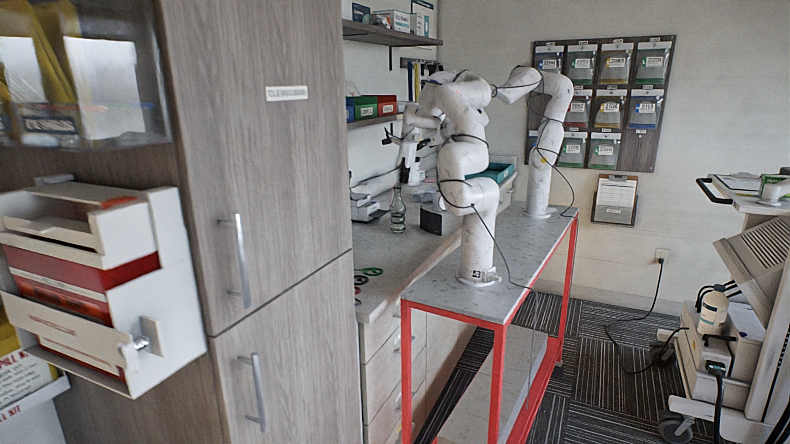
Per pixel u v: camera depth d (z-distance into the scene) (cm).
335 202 103.0
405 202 235.1
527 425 175.8
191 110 64.5
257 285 82.0
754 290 167.0
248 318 80.8
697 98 256.0
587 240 304.8
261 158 78.9
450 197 121.0
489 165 313.5
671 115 263.7
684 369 208.5
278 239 85.9
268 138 80.0
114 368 65.6
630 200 282.2
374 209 203.4
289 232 88.7
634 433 197.3
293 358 95.2
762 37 236.4
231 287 76.0
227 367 77.4
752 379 176.6
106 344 61.3
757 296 167.3
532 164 192.4
